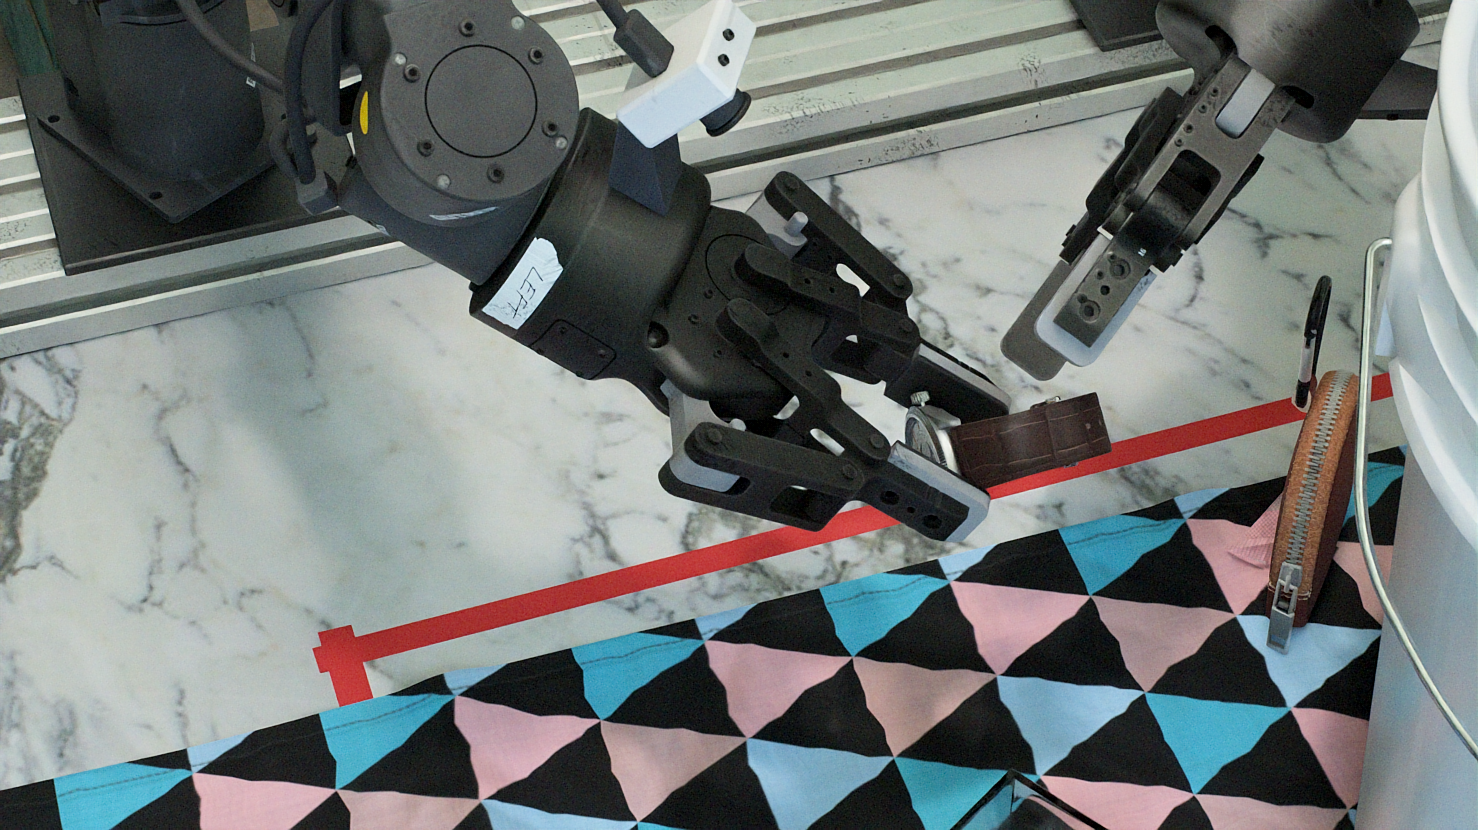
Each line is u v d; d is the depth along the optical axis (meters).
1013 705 1.173
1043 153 1.394
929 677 1.182
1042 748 1.158
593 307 0.960
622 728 1.167
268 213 1.301
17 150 1.339
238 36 1.281
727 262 1.003
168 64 1.266
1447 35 0.863
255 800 1.145
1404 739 0.983
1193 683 1.179
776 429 1.001
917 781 1.148
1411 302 0.886
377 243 1.332
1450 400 0.878
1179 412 1.280
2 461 1.267
